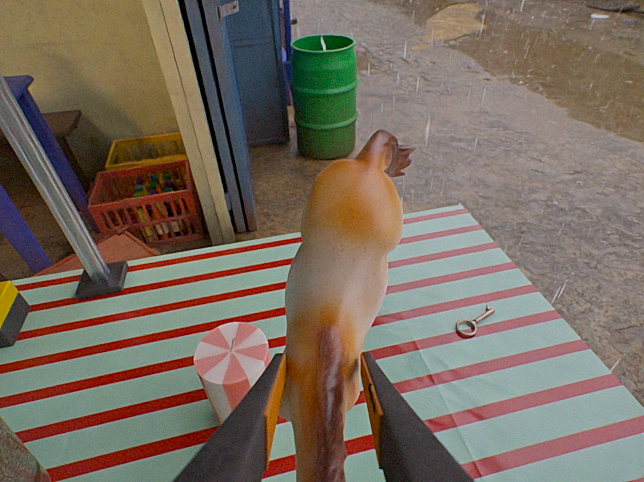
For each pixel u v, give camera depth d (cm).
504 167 238.3
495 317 52.7
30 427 43.4
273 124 258.4
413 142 265.2
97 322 54.1
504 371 46.7
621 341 143.7
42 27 185.7
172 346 50.7
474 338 50.3
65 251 188.1
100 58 198.4
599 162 239.5
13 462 33.6
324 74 214.6
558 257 177.1
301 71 217.6
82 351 50.6
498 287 56.8
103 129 218.9
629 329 147.0
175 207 189.3
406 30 497.8
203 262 62.7
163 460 40.3
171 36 131.2
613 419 42.2
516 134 272.0
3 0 177.0
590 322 149.6
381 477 38.5
